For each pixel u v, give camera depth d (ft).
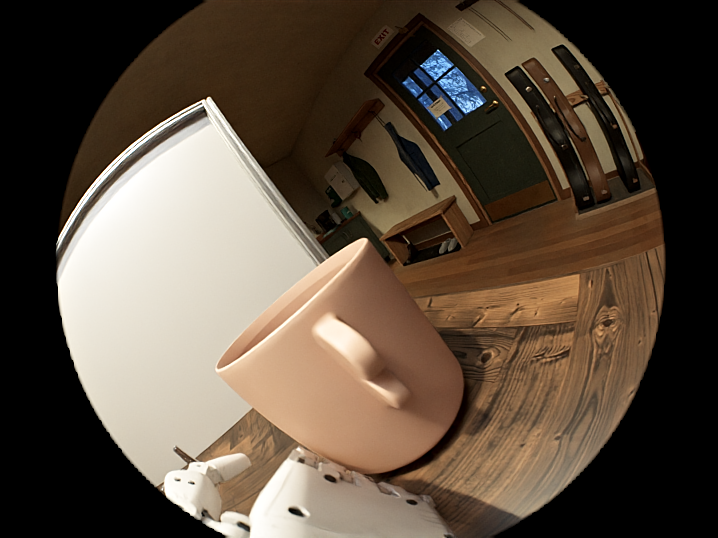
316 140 10.459
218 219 1.498
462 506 0.236
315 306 0.348
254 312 1.520
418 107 6.368
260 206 1.667
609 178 3.098
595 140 2.903
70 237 0.626
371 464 0.388
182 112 1.304
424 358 0.440
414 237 10.466
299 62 5.484
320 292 0.358
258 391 0.342
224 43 2.754
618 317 0.295
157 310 1.166
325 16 3.684
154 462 0.664
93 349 0.696
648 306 0.180
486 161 6.152
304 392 0.339
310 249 1.697
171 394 1.069
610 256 2.293
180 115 1.311
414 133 7.128
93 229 0.864
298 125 10.018
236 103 5.482
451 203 7.572
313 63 5.960
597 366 0.278
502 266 5.020
